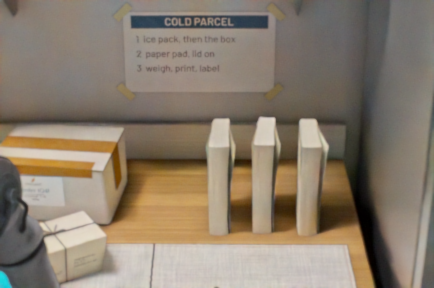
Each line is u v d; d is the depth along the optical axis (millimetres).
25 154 1724
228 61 1885
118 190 1789
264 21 1846
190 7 1836
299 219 1685
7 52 1880
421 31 1342
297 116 1940
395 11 1542
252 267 1606
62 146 1751
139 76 1901
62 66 1893
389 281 1592
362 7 1833
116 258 1630
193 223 1737
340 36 1861
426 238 1321
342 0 1827
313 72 1896
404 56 1469
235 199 1816
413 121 1402
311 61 1885
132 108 1934
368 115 1830
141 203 1802
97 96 1923
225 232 1699
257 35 1860
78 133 1802
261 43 1867
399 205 1510
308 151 1622
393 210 1562
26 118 1946
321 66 1890
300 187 1656
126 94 1918
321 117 1941
